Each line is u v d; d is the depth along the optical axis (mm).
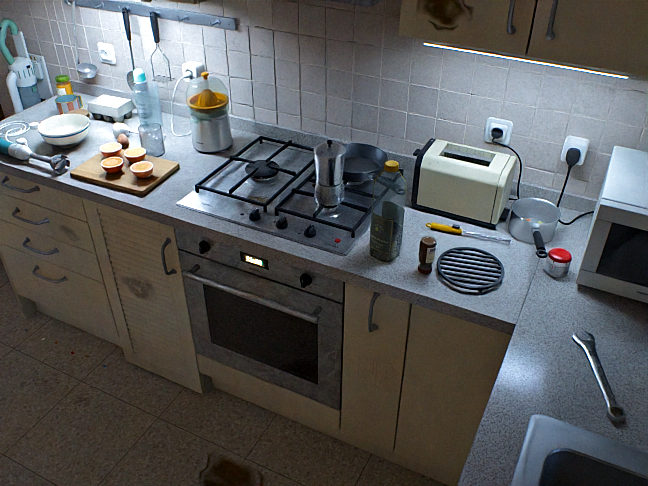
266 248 1743
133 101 2522
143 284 2209
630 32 1294
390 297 1681
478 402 1744
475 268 1635
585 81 1705
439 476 2118
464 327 1618
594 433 1222
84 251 2259
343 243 1740
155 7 2223
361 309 1758
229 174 2061
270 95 2218
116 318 2411
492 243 1756
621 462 1167
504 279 1624
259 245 1749
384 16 1870
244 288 1944
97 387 2470
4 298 2906
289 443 2263
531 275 1638
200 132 2142
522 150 1896
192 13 2163
